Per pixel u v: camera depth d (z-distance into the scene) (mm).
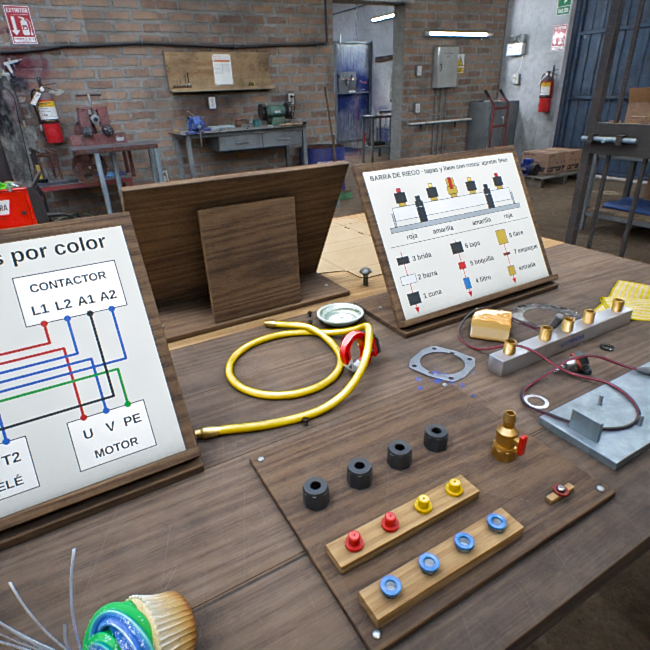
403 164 963
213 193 873
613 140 1568
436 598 435
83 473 554
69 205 5051
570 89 6519
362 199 915
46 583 474
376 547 473
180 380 805
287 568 479
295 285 1035
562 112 6680
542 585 452
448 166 1011
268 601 448
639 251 3671
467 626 420
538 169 6178
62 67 4590
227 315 979
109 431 570
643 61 5709
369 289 1139
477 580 450
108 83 4822
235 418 705
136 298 603
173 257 955
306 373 810
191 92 5236
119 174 4527
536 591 447
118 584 470
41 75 4532
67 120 4765
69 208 5065
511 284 1043
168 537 518
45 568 490
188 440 607
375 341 790
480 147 7215
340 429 658
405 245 938
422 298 938
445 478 568
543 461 587
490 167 1062
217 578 472
